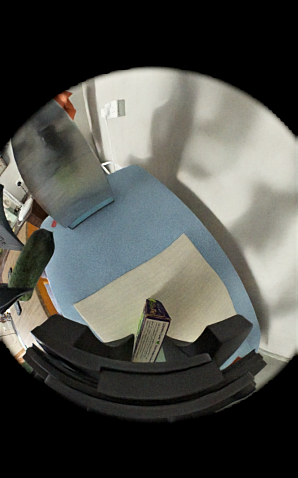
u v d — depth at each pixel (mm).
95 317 133
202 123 79
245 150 67
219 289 162
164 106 77
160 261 171
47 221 179
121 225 187
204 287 163
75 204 125
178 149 173
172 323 142
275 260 111
